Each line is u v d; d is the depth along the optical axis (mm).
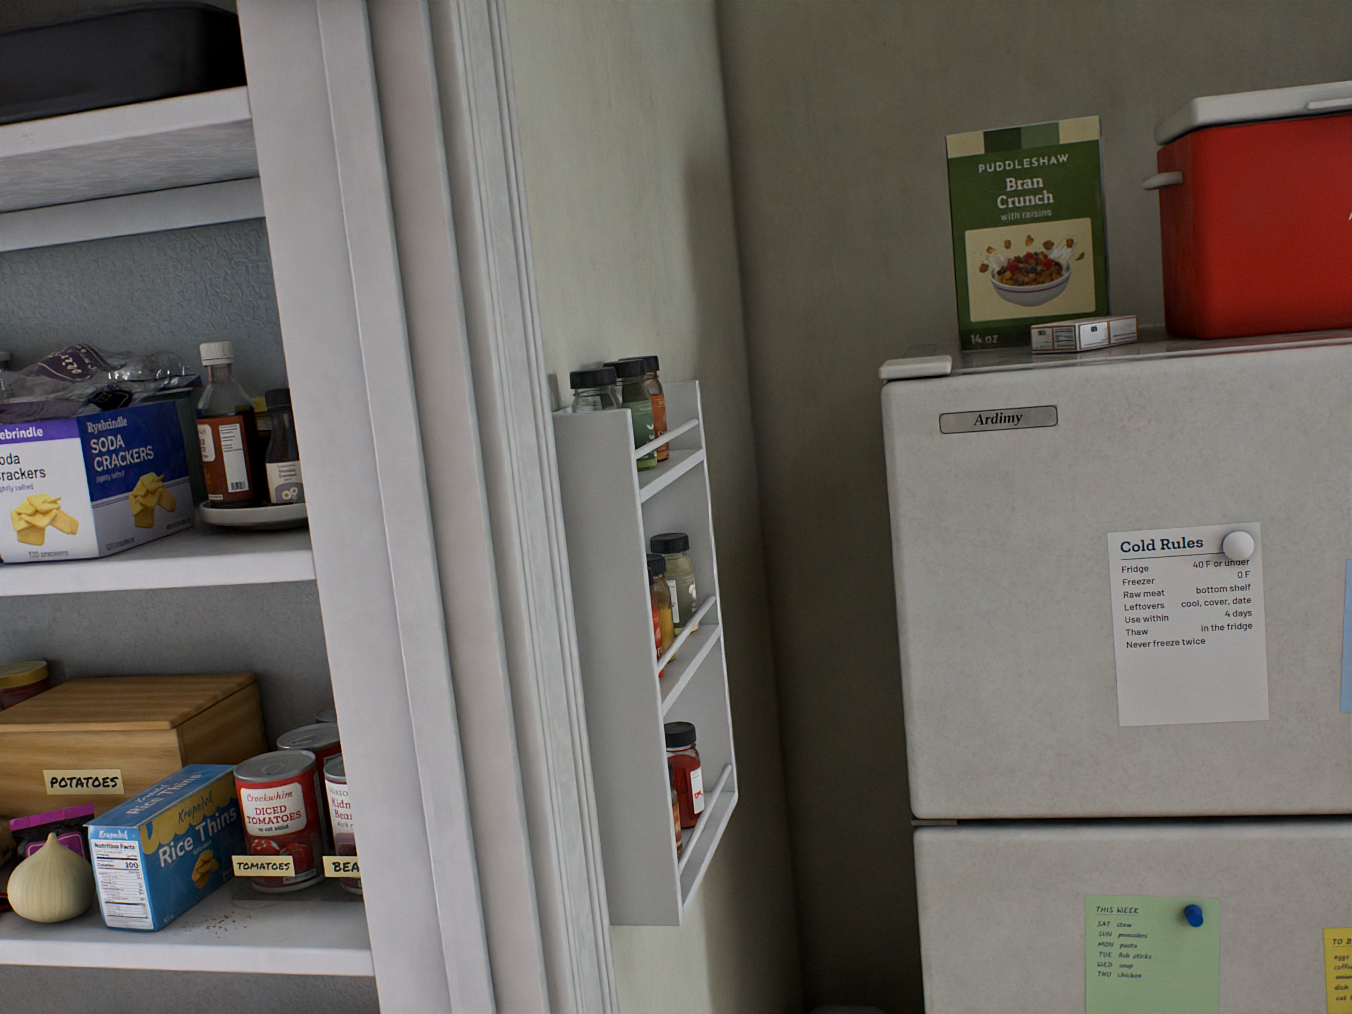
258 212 1316
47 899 1151
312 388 991
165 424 1181
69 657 1481
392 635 1012
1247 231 1479
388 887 1052
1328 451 1309
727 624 1858
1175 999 1440
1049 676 1409
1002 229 1699
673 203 1683
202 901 1195
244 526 1156
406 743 1025
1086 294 1677
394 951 1061
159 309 1381
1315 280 1474
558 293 1194
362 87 930
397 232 955
